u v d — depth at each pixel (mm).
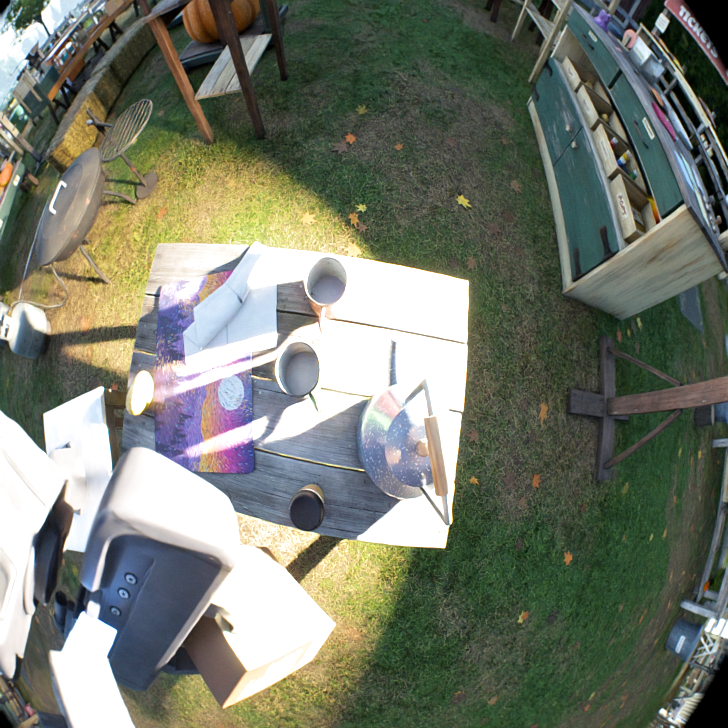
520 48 1546
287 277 618
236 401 579
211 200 1273
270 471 562
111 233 1259
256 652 133
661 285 730
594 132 823
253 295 608
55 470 94
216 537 109
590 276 966
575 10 548
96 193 883
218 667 120
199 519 109
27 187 1379
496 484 1083
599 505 1033
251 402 578
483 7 1661
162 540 92
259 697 918
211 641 130
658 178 450
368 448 455
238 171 1290
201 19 1081
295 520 449
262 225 1242
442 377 586
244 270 606
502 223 1249
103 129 814
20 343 900
